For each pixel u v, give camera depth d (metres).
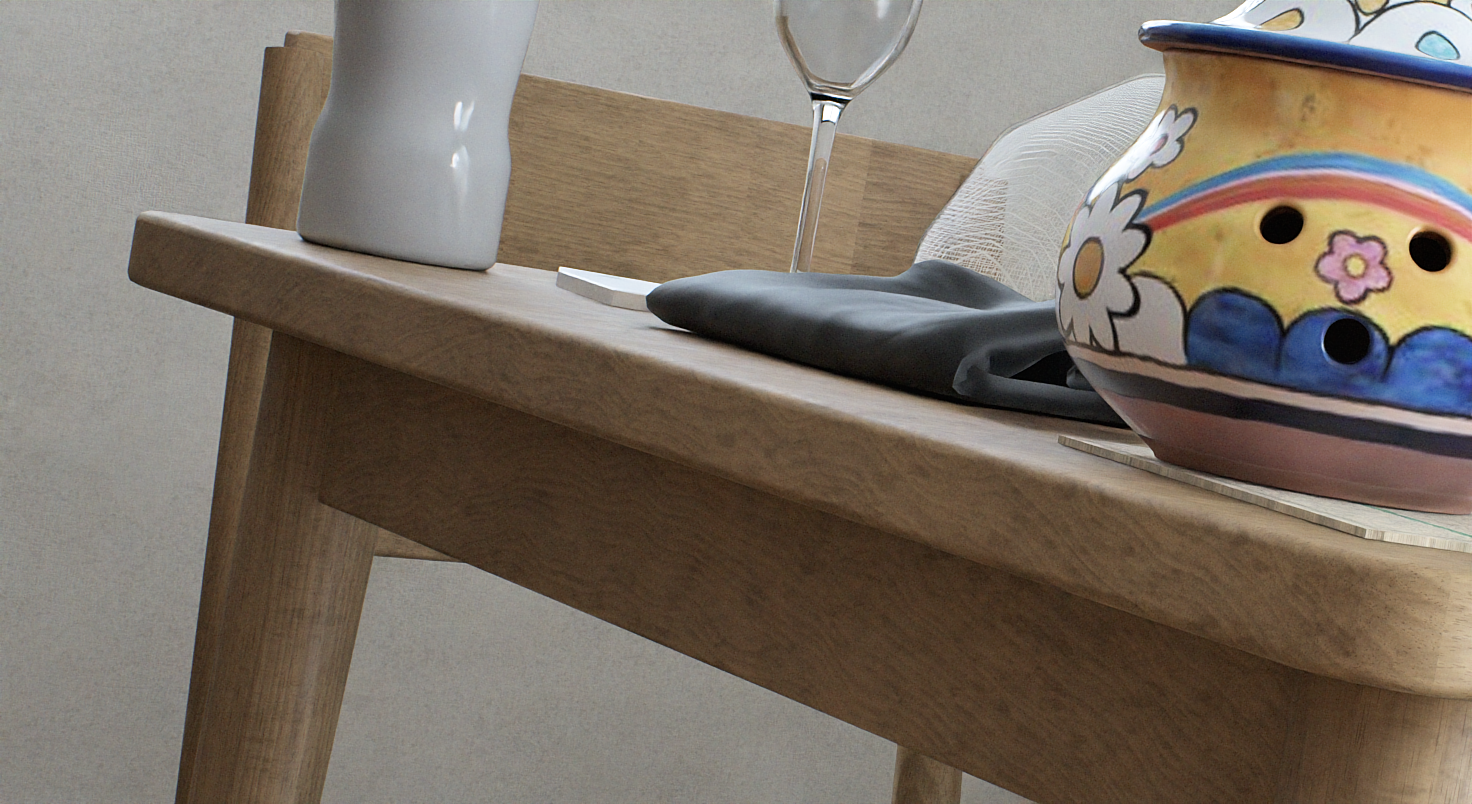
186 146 2.439
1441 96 0.923
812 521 1.117
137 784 2.482
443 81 1.397
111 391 2.435
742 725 2.726
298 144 1.677
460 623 2.592
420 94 1.395
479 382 1.174
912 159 1.894
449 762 2.602
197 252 1.378
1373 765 0.873
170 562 2.472
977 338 1.109
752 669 1.136
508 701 2.620
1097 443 1.002
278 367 1.419
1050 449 0.980
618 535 1.217
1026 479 0.916
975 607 1.039
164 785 2.492
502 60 1.410
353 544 1.427
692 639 1.169
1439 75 0.915
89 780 2.464
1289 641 0.823
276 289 1.314
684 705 2.698
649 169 1.822
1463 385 0.916
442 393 1.339
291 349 1.416
